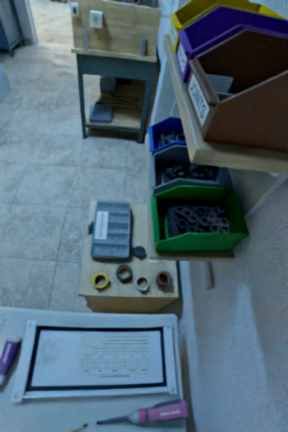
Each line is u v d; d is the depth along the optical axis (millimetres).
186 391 626
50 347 538
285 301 291
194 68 206
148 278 733
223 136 191
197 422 530
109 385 506
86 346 553
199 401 529
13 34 3085
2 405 458
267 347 314
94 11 1247
